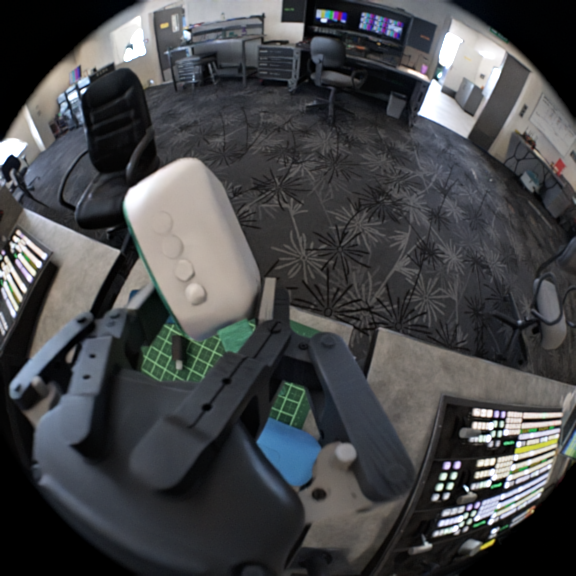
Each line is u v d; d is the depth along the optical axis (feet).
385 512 0.953
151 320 0.322
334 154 5.921
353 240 4.727
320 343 0.252
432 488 0.936
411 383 1.331
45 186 5.571
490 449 1.025
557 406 1.140
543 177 6.640
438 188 5.805
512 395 1.267
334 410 0.187
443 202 5.562
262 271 4.322
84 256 1.547
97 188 2.973
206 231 0.290
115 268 1.574
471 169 6.757
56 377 0.167
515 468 0.866
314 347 0.246
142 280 1.498
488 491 0.830
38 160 7.148
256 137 6.106
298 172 5.475
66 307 1.347
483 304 4.359
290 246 4.570
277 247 4.544
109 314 0.249
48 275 1.370
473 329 4.100
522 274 4.886
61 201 2.483
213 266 0.304
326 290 4.250
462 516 0.748
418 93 5.939
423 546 0.593
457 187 6.004
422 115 8.434
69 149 6.774
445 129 8.137
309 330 1.434
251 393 0.183
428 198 5.539
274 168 5.496
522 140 5.365
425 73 6.200
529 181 6.616
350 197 5.230
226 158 5.623
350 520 0.938
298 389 1.290
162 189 0.263
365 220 4.973
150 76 8.865
